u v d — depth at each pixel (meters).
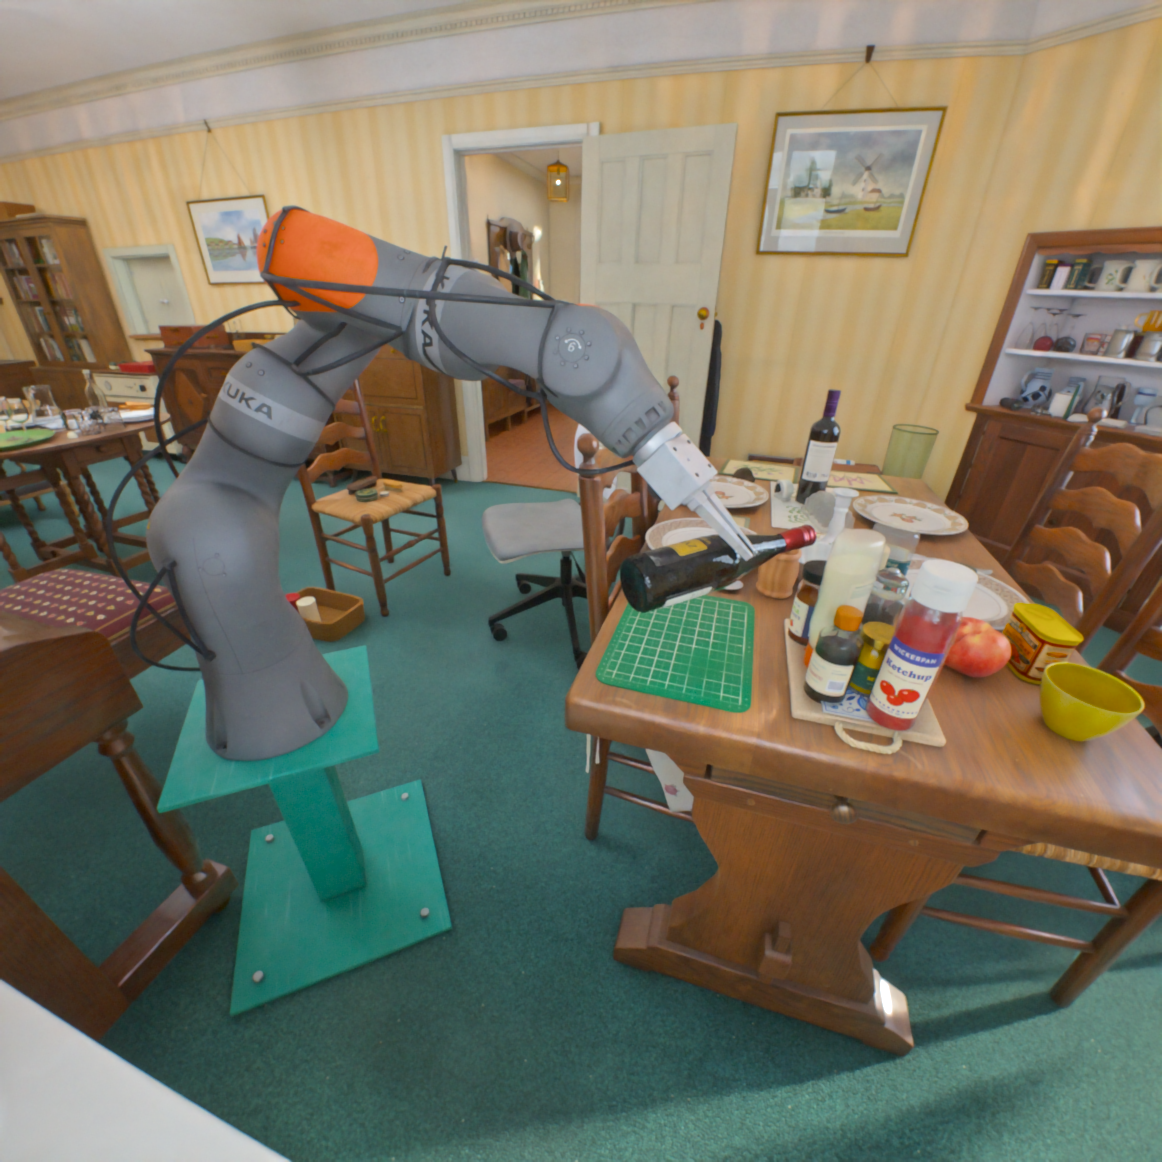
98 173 3.669
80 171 3.705
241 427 0.679
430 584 2.488
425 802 1.392
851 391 2.887
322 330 0.715
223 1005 0.973
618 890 1.202
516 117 2.753
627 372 0.597
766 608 0.904
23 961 0.750
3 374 4.561
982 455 2.573
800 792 0.699
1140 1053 0.915
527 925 1.128
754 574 1.018
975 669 0.707
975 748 0.619
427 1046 0.931
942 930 1.124
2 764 0.695
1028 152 2.149
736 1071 0.907
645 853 1.286
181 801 0.768
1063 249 2.127
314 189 3.261
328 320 0.676
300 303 0.644
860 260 2.596
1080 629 1.166
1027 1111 0.849
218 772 0.818
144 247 3.830
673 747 0.678
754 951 0.926
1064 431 2.252
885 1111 0.855
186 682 1.815
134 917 1.109
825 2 2.189
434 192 3.058
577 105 2.647
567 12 2.462
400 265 0.616
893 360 2.755
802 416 3.026
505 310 0.579
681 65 2.431
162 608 1.369
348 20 2.661
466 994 1.008
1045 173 2.116
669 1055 0.927
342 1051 0.919
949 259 2.482
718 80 2.430
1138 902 0.832
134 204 3.700
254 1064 0.895
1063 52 1.966
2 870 0.711
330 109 2.999
